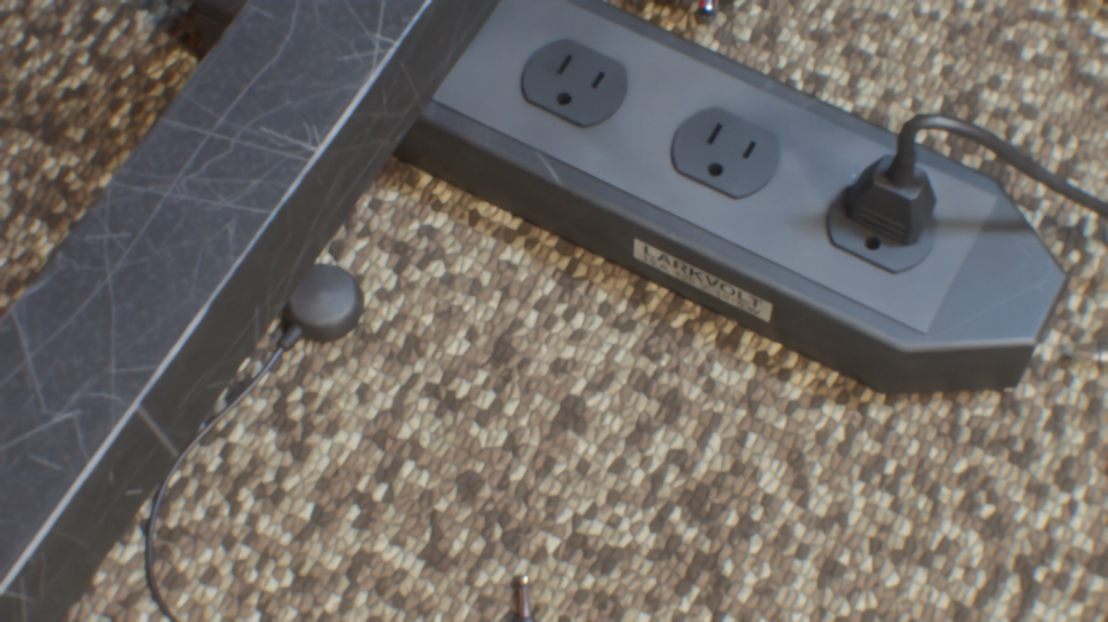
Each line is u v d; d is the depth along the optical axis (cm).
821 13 70.7
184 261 34.0
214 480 63.1
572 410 64.1
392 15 36.2
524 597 60.7
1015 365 62.1
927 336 60.8
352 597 61.4
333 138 35.1
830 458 63.3
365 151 36.9
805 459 63.3
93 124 68.9
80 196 67.7
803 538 62.1
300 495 62.9
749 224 62.5
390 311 65.7
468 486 63.0
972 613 61.0
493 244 66.8
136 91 69.5
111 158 68.3
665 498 62.7
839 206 62.5
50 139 68.7
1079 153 68.1
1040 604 61.1
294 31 36.0
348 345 65.2
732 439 63.6
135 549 62.1
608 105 64.2
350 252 66.7
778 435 63.6
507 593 61.4
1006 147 58.3
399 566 61.8
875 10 70.8
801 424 63.8
